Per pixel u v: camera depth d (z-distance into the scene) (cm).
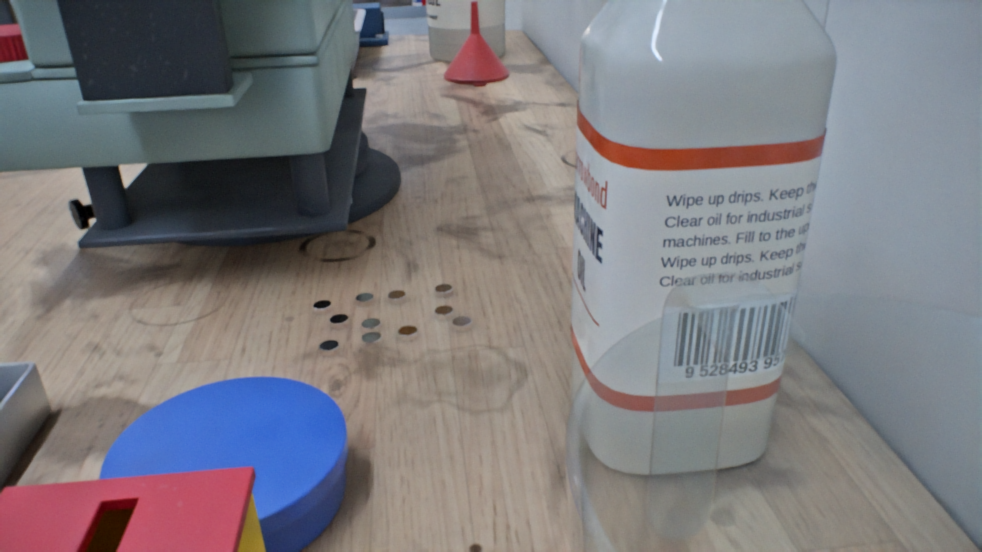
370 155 71.7
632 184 27.4
